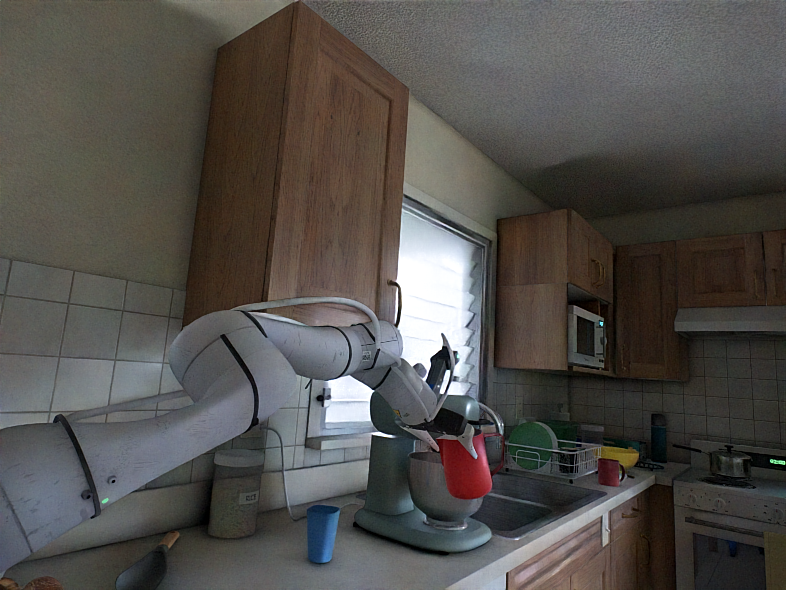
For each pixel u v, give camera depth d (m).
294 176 1.100
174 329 1.199
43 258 1.001
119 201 1.123
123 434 0.381
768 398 2.645
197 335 0.463
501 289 2.523
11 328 0.947
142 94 1.177
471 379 2.441
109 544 1.051
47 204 1.012
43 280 0.992
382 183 1.357
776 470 2.516
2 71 0.965
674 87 1.894
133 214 1.145
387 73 1.388
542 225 2.445
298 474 1.456
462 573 1.018
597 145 2.387
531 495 2.023
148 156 1.180
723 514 2.215
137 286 1.136
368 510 1.306
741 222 2.860
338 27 1.684
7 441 0.348
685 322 2.547
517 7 1.542
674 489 2.311
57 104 1.036
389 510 1.281
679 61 1.744
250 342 0.470
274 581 0.922
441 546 1.117
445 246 2.229
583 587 1.624
